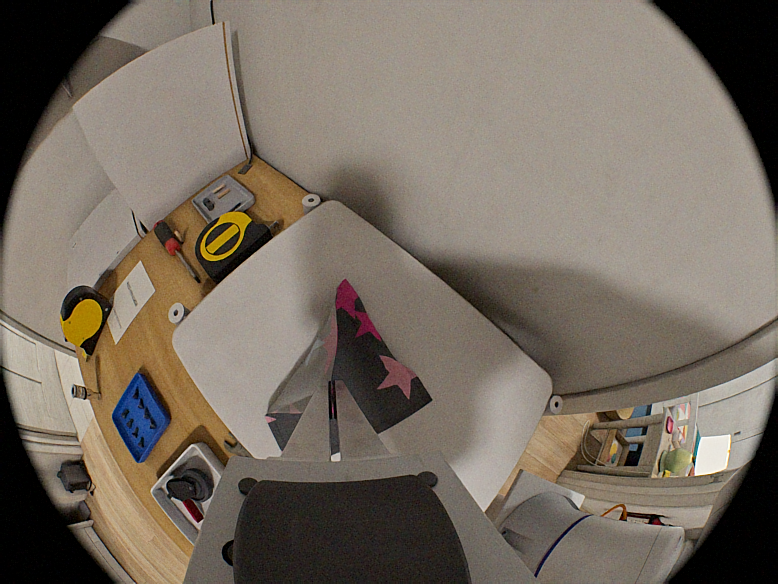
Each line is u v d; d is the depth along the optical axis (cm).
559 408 25.4
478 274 32.1
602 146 11.3
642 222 12.3
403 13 11.4
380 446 9.5
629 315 18.1
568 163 14.6
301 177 44.0
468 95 15.9
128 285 27.7
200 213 35.2
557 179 16.3
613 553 7.3
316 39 17.4
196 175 35.9
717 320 8.0
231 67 23.6
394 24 12.8
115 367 21.7
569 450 100.7
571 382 32.0
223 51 19.4
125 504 38.5
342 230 30.3
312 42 18.0
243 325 23.2
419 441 21.7
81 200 24.7
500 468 21.4
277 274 26.3
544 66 9.8
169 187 31.7
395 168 28.2
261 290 25.1
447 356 25.9
